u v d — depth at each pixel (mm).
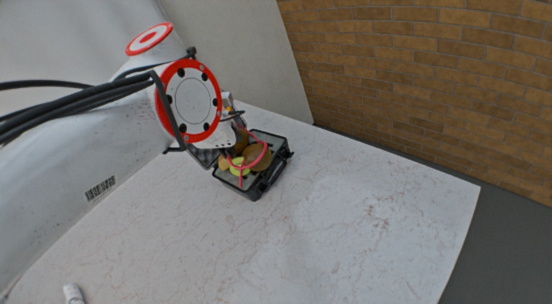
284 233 503
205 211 625
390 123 1458
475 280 860
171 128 176
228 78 1305
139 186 820
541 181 848
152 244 597
